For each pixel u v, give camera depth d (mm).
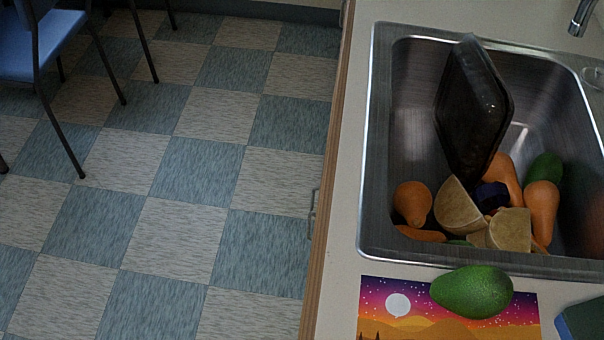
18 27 1659
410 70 1018
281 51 2390
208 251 1669
